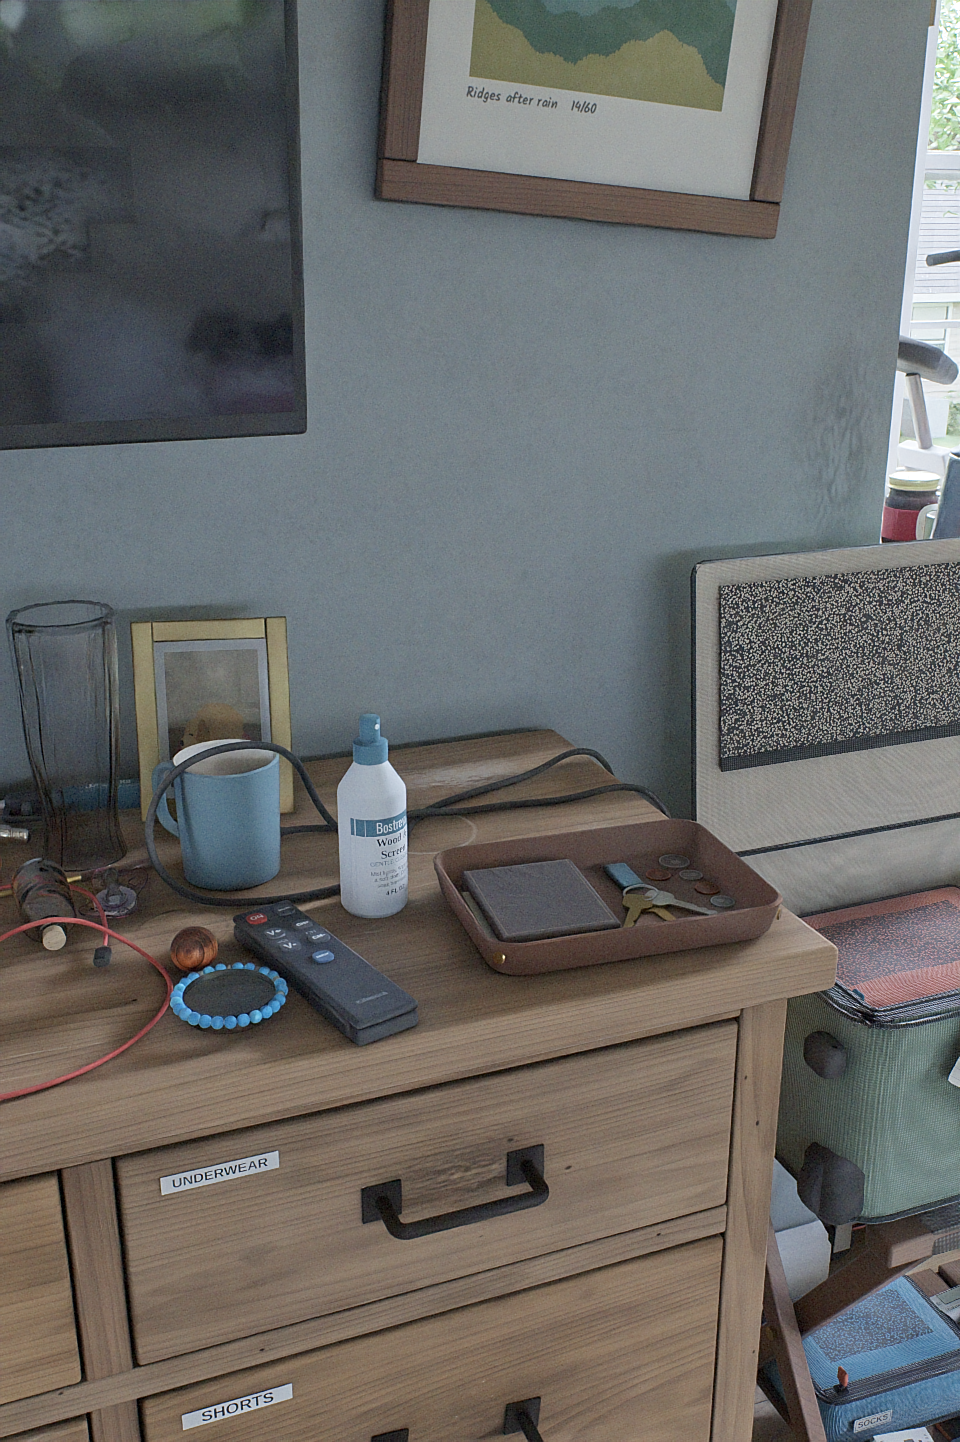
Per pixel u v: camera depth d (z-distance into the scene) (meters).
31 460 1.184
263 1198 0.907
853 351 1.445
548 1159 0.985
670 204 1.296
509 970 0.942
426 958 0.973
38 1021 0.897
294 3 0.978
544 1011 0.911
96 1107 0.814
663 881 1.078
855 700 1.421
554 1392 1.058
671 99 1.272
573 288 1.313
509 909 0.997
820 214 1.383
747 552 1.473
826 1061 1.136
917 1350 1.518
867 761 1.450
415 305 1.263
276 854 1.089
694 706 1.368
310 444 1.268
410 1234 0.908
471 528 1.350
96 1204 0.868
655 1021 0.946
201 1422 0.943
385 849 1.010
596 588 1.421
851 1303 1.350
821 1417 1.473
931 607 1.431
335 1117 0.908
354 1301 0.961
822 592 1.381
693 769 1.386
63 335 1.004
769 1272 1.444
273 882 1.086
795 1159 1.250
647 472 1.401
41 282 0.985
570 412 1.351
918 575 1.420
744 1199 1.073
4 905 1.050
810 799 1.437
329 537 1.301
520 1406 1.045
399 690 1.375
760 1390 1.706
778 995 0.980
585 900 1.010
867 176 1.389
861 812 1.463
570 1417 1.072
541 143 1.243
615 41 1.235
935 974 1.349
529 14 1.200
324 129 1.188
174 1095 0.829
